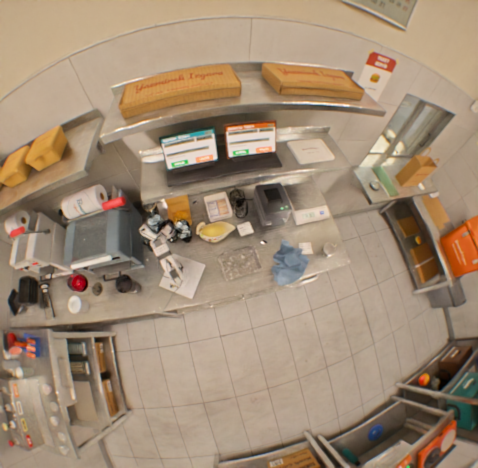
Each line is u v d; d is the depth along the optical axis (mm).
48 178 446
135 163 848
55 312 872
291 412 1396
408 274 1900
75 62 348
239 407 1427
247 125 683
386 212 2078
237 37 442
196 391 1479
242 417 1386
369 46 455
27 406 554
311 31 427
